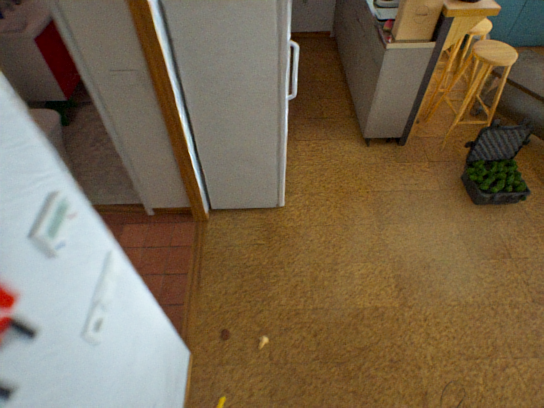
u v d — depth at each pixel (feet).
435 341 6.354
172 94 5.447
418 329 6.495
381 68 7.784
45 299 2.244
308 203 8.426
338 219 8.111
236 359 6.228
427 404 5.739
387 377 5.996
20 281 2.023
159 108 5.975
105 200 8.625
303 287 7.066
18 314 2.002
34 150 2.168
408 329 6.498
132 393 3.598
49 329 2.278
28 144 2.115
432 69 7.821
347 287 7.047
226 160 6.982
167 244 7.779
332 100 11.013
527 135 7.960
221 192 7.761
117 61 5.291
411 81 8.049
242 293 7.011
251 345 6.375
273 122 6.255
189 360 6.019
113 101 5.848
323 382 5.967
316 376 6.029
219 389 5.931
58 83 9.366
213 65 5.371
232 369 6.126
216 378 6.040
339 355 6.235
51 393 2.285
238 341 6.424
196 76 5.513
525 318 6.583
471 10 6.744
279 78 5.595
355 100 10.117
